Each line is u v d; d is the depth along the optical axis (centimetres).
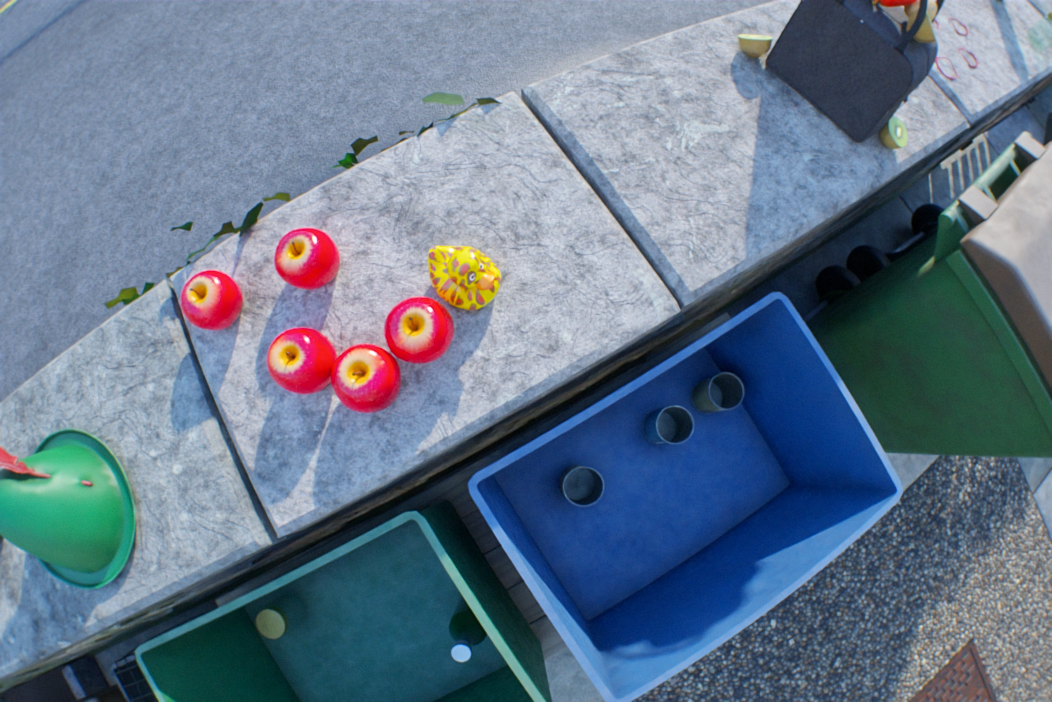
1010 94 75.2
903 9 53.7
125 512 54.3
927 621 134.3
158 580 52.7
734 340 91.3
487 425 61.1
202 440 57.3
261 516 57.4
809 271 165.1
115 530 52.5
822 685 130.5
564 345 60.6
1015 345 59.6
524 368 59.9
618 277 62.9
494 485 88.2
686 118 68.9
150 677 56.7
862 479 72.5
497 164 66.7
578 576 93.1
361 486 56.7
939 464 148.3
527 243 63.8
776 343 78.8
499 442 150.7
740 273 65.6
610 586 92.6
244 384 59.1
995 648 129.4
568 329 61.1
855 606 137.1
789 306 71.5
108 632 80.0
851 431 70.1
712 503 96.5
